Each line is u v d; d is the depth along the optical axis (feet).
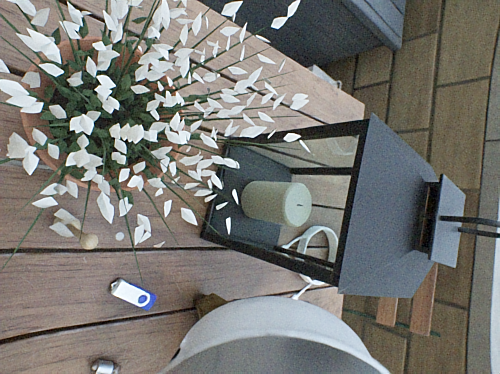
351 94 4.461
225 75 1.404
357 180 0.835
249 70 1.491
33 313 0.952
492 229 3.003
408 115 3.780
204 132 1.336
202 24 1.305
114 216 1.102
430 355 3.254
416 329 2.561
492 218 3.014
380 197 0.822
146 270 1.191
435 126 3.527
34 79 0.526
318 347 0.209
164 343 1.258
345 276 0.784
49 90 0.599
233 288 1.489
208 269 1.385
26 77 0.493
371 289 0.864
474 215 3.126
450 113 3.423
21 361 0.945
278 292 1.711
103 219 1.078
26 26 0.911
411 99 3.778
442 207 0.804
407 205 0.830
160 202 1.214
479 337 2.976
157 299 1.228
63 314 1.007
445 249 0.839
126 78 0.615
